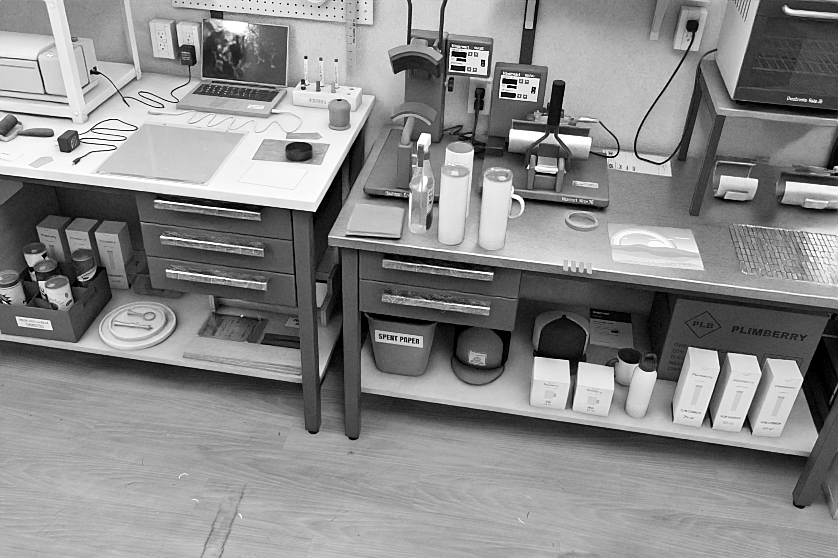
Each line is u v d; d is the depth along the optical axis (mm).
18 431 2606
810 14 1924
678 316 2485
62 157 2246
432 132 2544
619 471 2566
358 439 2636
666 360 2588
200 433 2630
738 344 2506
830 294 2017
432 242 2144
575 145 2336
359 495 2446
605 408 2465
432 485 2489
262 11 2592
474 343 2574
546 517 2406
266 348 2644
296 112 2563
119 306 2842
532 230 2216
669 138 2629
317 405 2567
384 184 2325
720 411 2415
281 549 2277
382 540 2316
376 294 2271
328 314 2804
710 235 2231
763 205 2386
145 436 2610
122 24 2722
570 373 2626
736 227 2273
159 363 2903
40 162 2215
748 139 2588
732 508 2461
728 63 2210
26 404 2707
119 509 2369
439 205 2100
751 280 2055
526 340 2775
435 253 2124
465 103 2678
